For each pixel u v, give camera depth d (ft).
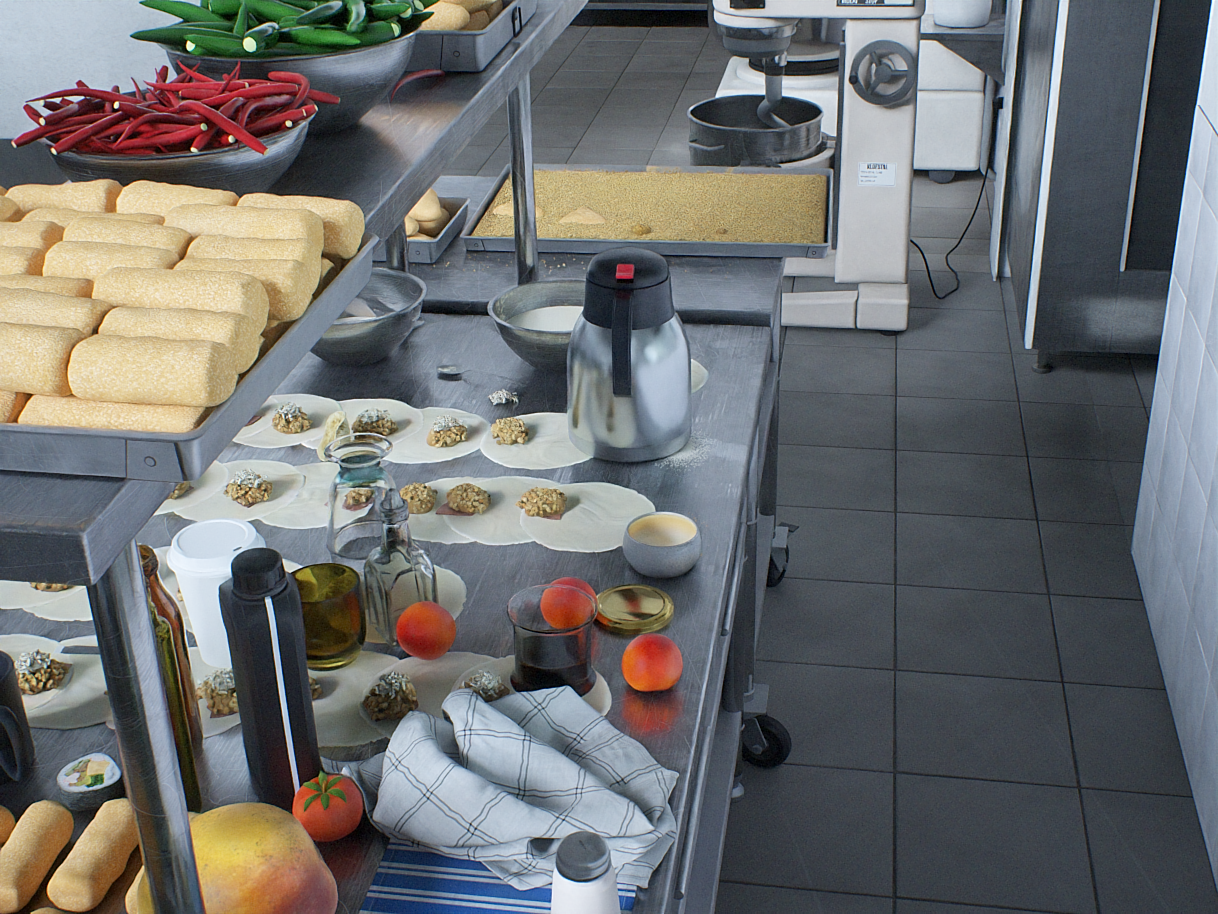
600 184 9.065
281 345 3.092
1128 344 12.778
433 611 4.977
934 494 11.513
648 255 6.078
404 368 7.118
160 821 3.161
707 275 7.929
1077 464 11.870
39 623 5.313
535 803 4.343
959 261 15.765
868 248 14.156
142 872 4.046
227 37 4.611
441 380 6.991
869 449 12.175
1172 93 13.699
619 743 4.579
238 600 4.139
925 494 11.516
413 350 7.298
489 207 8.795
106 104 4.126
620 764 4.470
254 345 2.985
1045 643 9.784
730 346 7.246
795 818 8.393
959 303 14.778
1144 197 13.898
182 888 3.250
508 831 4.162
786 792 8.584
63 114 3.944
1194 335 9.053
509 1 6.343
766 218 8.460
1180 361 9.411
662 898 4.077
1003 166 14.776
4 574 2.745
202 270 3.059
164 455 2.770
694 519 5.829
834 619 10.083
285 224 3.358
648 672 4.791
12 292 2.973
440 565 5.583
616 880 4.085
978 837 8.225
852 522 11.179
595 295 6.051
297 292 3.134
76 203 3.594
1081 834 8.225
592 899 3.699
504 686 4.822
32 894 4.100
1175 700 9.047
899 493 11.539
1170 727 9.006
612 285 5.996
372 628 5.229
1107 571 10.512
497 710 4.699
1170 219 13.362
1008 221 14.983
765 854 8.151
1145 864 8.014
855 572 10.582
